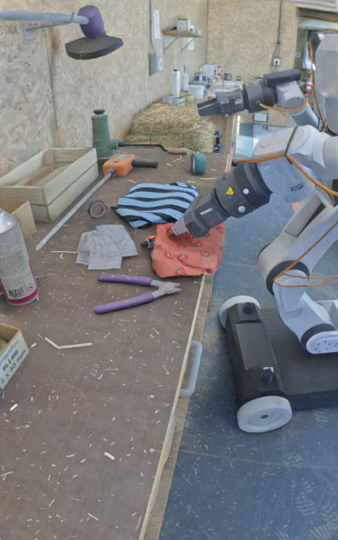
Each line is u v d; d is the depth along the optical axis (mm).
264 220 2468
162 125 1744
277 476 1005
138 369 463
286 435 1132
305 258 945
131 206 858
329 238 899
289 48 4363
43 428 382
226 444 1117
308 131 456
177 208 808
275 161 494
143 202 864
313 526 849
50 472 336
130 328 528
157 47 2169
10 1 715
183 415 1016
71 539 275
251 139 4409
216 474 1025
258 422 1126
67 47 999
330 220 833
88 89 1305
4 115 837
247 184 541
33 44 875
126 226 792
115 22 1411
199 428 1173
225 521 890
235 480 1004
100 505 309
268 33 4295
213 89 3114
